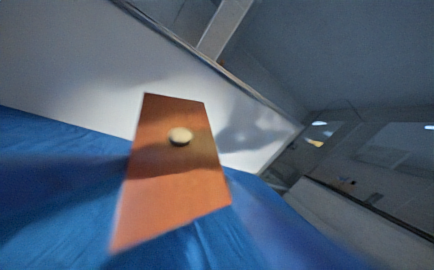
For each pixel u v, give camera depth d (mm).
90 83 326
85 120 361
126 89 353
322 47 741
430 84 689
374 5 490
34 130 257
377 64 704
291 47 829
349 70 815
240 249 188
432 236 535
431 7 438
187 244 162
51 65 292
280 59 974
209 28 378
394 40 569
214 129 494
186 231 179
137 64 334
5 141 200
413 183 692
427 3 434
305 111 1602
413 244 441
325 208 699
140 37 311
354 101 1089
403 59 627
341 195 668
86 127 370
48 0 249
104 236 133
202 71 386
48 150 220
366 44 631
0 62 269
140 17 291
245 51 1052
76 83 318
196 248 162
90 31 284
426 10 449
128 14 288
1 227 109
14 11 244
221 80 414
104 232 137
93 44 295
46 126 290
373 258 503
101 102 351
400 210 679
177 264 136
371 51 652
